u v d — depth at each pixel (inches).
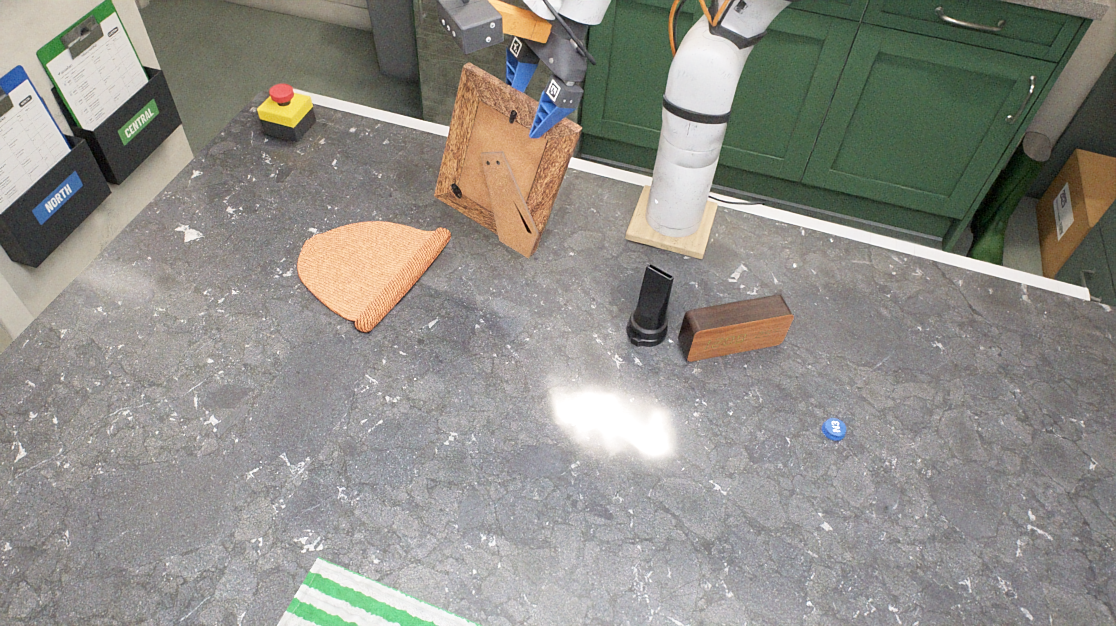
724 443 40.19
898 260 49.49
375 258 46.87
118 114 65.89
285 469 37.96
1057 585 36.10
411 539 36.03
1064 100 102.18
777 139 94.86
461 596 34.46
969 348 45.12
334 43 123.54
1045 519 38.28
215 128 108.46
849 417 41.61
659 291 41.47
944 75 82.94
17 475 36.96
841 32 82.51
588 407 41.18
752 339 43.34
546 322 44.74
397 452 38.89
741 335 42.72
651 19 88.10
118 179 67.87
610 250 48.71
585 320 44.98
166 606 33.46
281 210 49.50
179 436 38.80
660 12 87.17
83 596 33.52
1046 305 47.65
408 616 33.63
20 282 63.41
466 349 43.21
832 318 46.05
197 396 40.35
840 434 40.37
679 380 42.60
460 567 35.30
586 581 35.19
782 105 91.27
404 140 54.61
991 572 36.37
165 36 122.62
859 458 40.02
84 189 64.35
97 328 42.81
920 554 36.79
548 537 36.44
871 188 95.70
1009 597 35.63
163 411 39.67
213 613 33.39
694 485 38.56
